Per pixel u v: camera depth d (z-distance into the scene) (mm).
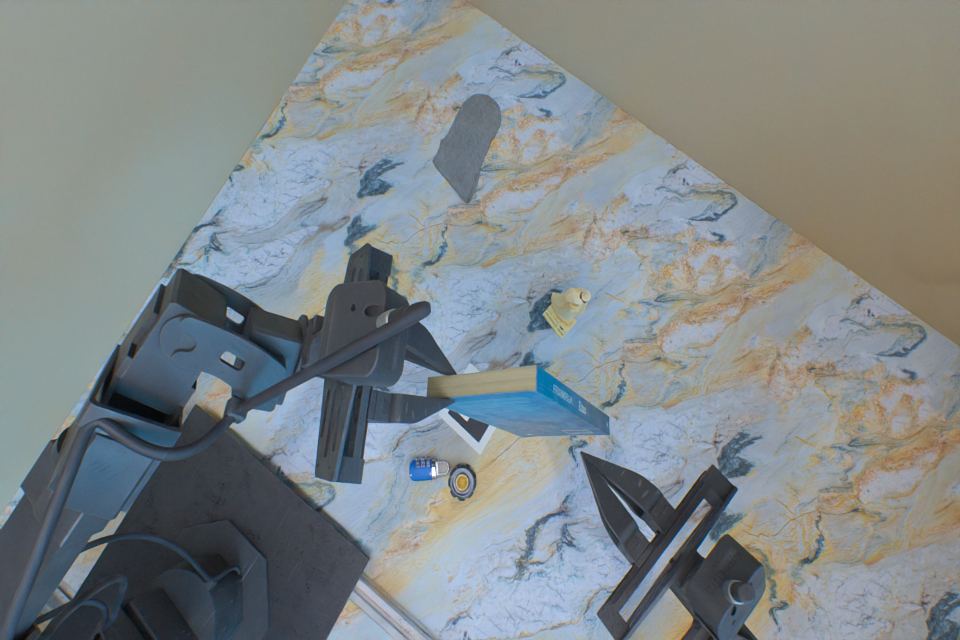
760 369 806
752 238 848
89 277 701
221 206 852
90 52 565
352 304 255
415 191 860
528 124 886
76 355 744
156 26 620
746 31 634
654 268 837
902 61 548
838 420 791
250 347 277
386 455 776
